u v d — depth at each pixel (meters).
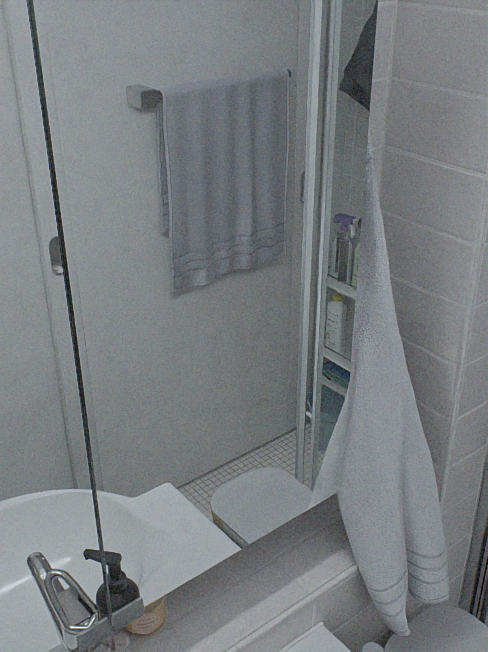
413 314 1.220
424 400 1.261
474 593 1.498
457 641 1.323
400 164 1.146
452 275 1.134
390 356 1.062
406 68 1.084
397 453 1.116
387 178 1.175
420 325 1.216
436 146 1.085
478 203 1.059
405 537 1.208
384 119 1.140
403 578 1.188
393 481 1.128
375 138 1.145
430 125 1.082
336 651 1.154
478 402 1.254
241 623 1.117
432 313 1.188
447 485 1.299
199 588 1.174
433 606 1.455
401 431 1.105
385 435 1.102
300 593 1.165
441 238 1.129
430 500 1.174
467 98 1.022
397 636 1.331
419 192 1.134
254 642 1.102
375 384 1.081
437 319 1.184
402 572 1.184
